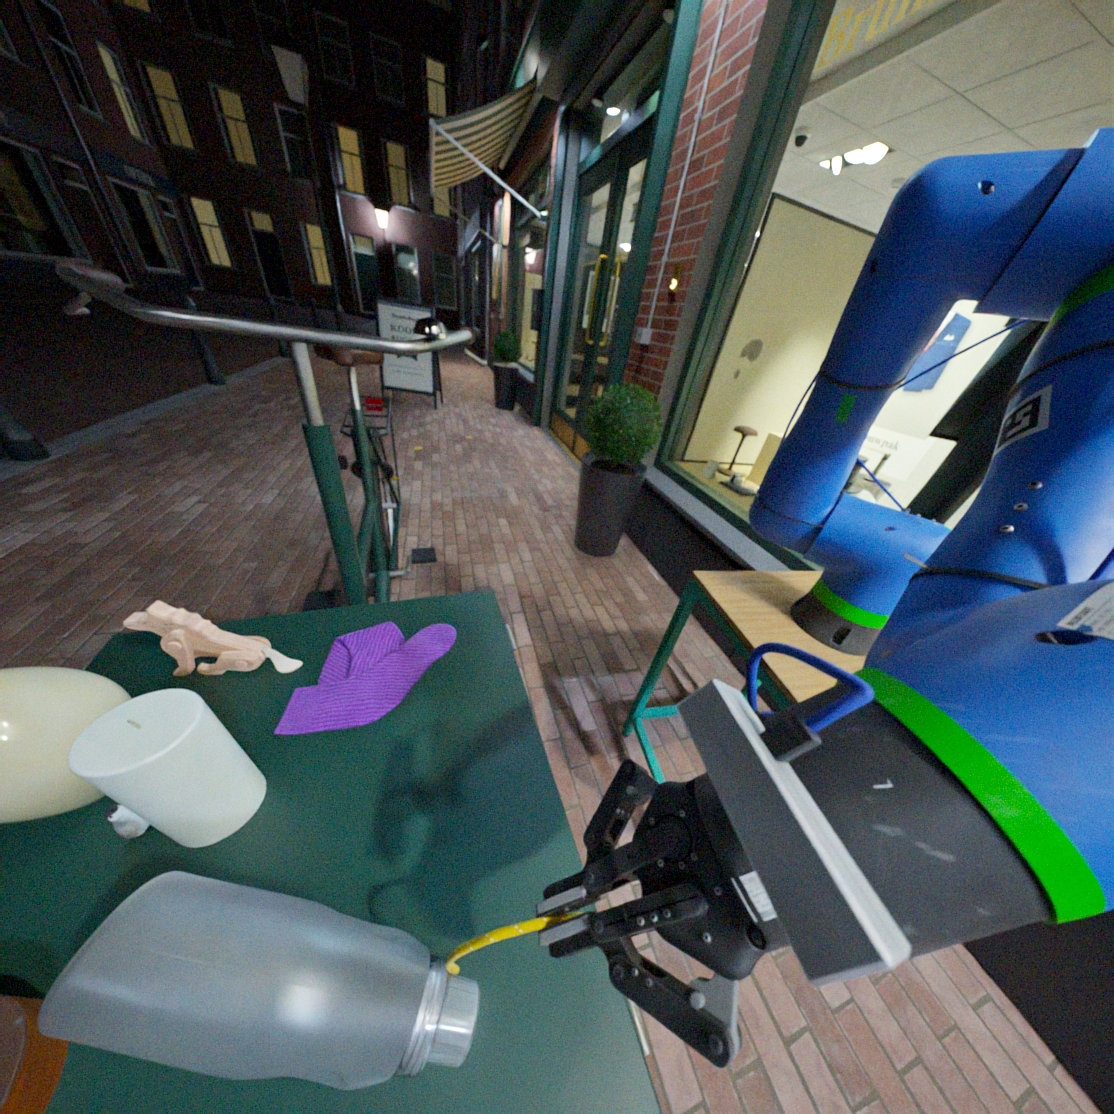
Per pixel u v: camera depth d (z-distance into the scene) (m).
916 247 0.344
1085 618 0.140
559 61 2.519
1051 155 0.292
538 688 1.314
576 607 1.727
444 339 0.623
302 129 5.490
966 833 0.126
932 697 0.149
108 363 3.862
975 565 0.252
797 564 1.386
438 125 3.235
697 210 1.654
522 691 0.521
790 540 0.653
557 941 0.201
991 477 0.288
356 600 0.758
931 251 0.340
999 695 0.137
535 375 4.553
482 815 0.386
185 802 0.291
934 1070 0.716
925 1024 0.766
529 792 0.412
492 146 4.313
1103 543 0.224
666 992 0.163
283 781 0.383
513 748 0.451
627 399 1.634
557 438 4.169
